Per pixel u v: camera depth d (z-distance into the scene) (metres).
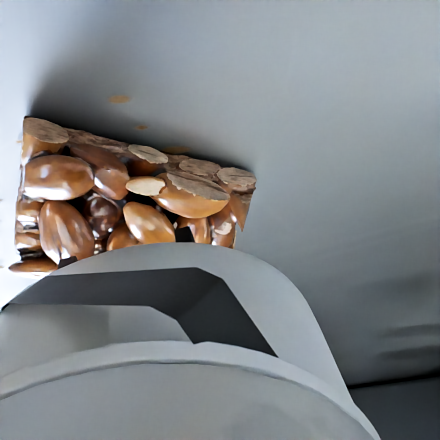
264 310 0.117
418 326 0.307
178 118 0.186
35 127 0.171
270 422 0.077
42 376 0.082
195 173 0.191
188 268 0.095
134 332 0.107
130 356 0.083
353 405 0.094
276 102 0.188
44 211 0.181
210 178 0.194
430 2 0.172
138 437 0.071
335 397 0.091
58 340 0.110
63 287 0.117
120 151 0.183
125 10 0.158
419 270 0.270
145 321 0.109
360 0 0.168
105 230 0.196
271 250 0.241
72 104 0.176
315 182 0.217
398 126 0.205
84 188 0.171
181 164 0.191
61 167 0.167
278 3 0.164
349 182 0.220
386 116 0.201
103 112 0.179
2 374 0.110
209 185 0.190
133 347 0.084
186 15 0.162
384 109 0.198
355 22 0.173
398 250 0.256
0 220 0.203
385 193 0.228
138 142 0.190
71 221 0.183
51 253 0.189
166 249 0.131
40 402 0.078
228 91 0.182
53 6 0.154
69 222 0.183
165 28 0.163
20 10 0.153
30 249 0.197
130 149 0.184
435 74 0.191
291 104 0.190
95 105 0.177
